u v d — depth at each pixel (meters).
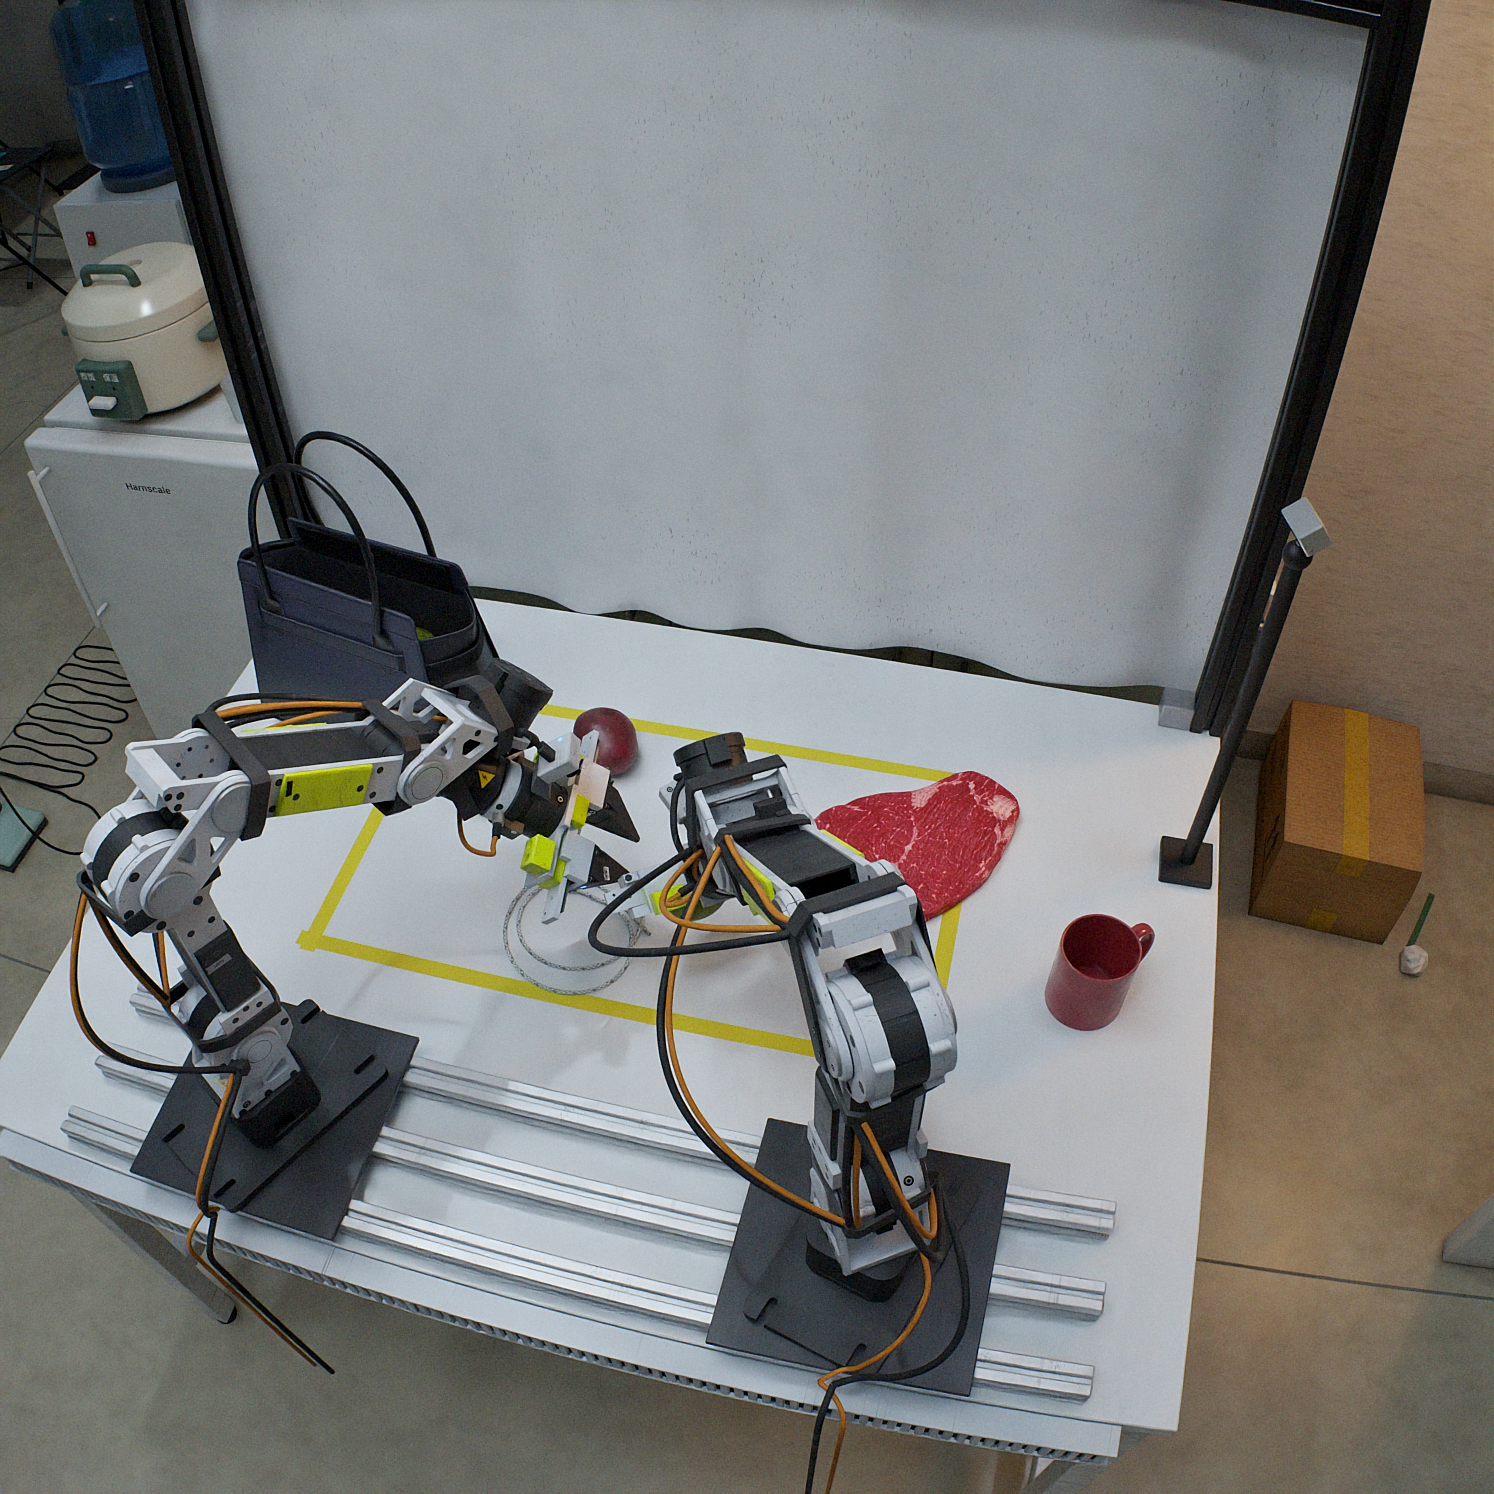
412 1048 1.248
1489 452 1.859
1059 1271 1.119
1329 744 2.222
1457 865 2.301
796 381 1.387
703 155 1.210
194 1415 1.668
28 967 2.198
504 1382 1.725
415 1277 1.127
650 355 1.407
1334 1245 1.820
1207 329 1.223
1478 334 1.722
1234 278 1.177
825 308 1.307
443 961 1.359
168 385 1.812
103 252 2.364
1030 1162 1.195
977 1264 1.092
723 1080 1.263
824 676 1.633
